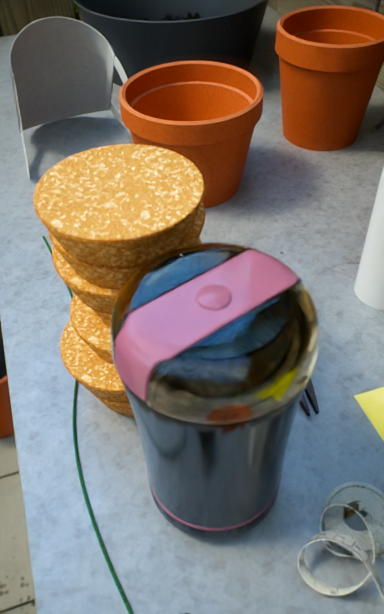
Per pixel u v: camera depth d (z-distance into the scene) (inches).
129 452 15.06
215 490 11.13
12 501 50.57
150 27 27.03
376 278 17.78
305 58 22.57
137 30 27.35
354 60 22.19
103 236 10.65
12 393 16.55
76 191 11.76
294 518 13.66
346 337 17.73
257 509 12.44
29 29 23.30
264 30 36.76
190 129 19.48
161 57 28.39
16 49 23.33
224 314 9.31
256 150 26.00
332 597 12.38
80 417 15.89
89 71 26.30
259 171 24.72
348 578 12.65
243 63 30.93
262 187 23.83
